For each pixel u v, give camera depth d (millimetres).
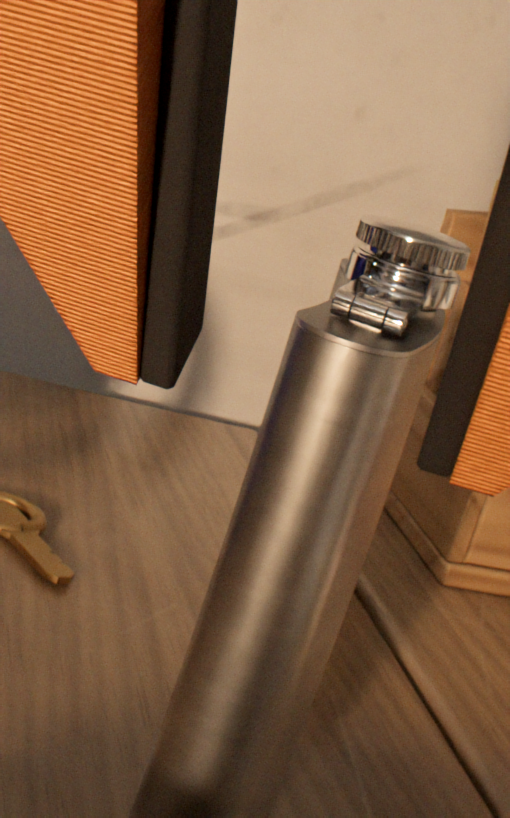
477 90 572
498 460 68
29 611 333
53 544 379
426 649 369
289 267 571
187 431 517
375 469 235
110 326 73
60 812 248
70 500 416
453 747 320
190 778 233
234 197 566
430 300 260
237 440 522
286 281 572
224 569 236
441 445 70
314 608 232
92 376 568
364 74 566
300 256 571
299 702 244
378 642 367
